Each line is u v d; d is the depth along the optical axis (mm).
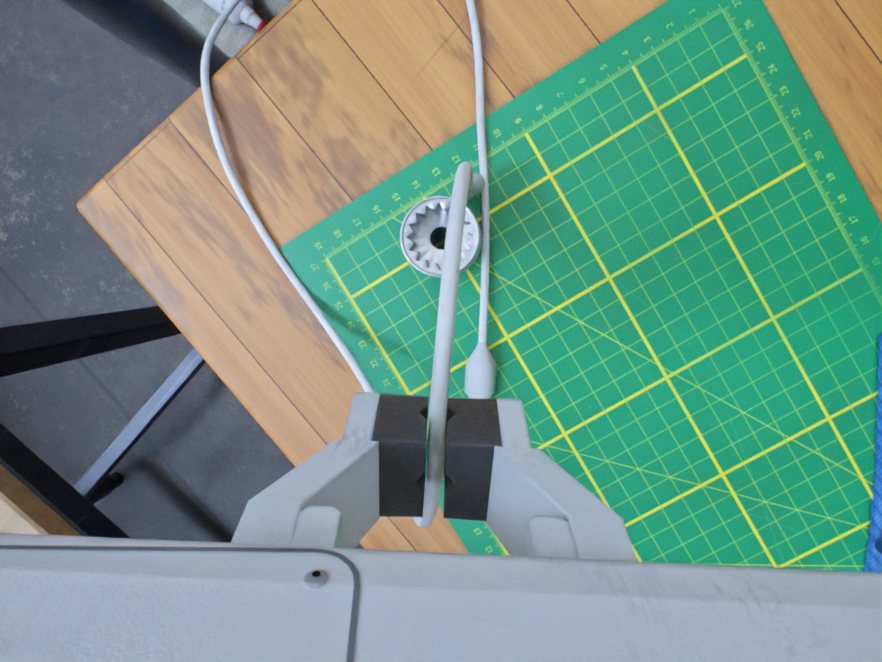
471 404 111
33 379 933
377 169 252
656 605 63
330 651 57
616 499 260
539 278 251
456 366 258
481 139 242
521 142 245
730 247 245
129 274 903
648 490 259
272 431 269
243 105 252
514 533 100
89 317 464
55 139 885
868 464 252
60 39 867
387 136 250
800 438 252
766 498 256
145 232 262
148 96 869
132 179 259
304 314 261
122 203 261
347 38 246
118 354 919
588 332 252
